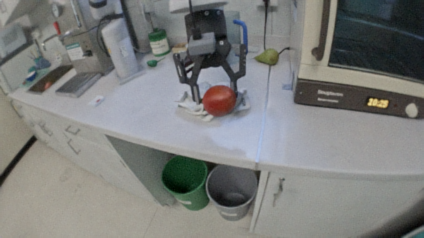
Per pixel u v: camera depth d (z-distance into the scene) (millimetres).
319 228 570
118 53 583
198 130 405
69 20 585
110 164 783
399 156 249
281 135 361
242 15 700
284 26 671
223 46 309
